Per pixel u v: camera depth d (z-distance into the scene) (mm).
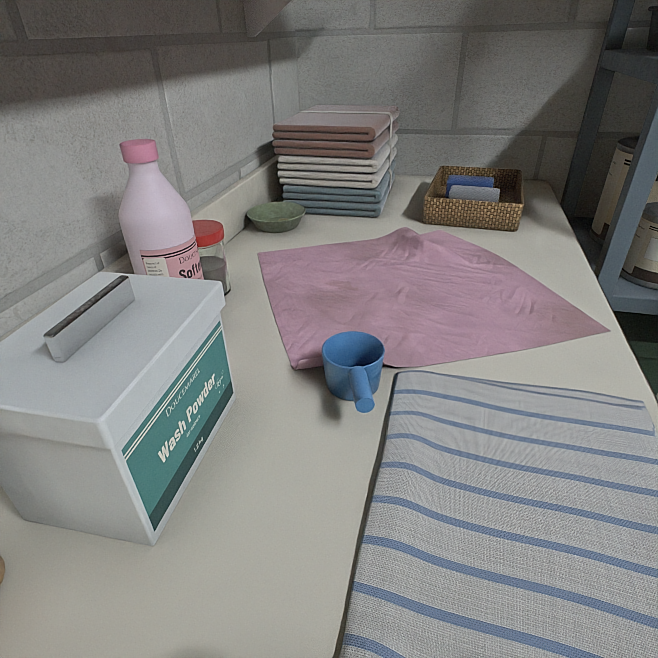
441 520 326
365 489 357
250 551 317
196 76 669
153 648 268
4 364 291
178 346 319
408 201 950
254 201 872
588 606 276
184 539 326
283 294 625
